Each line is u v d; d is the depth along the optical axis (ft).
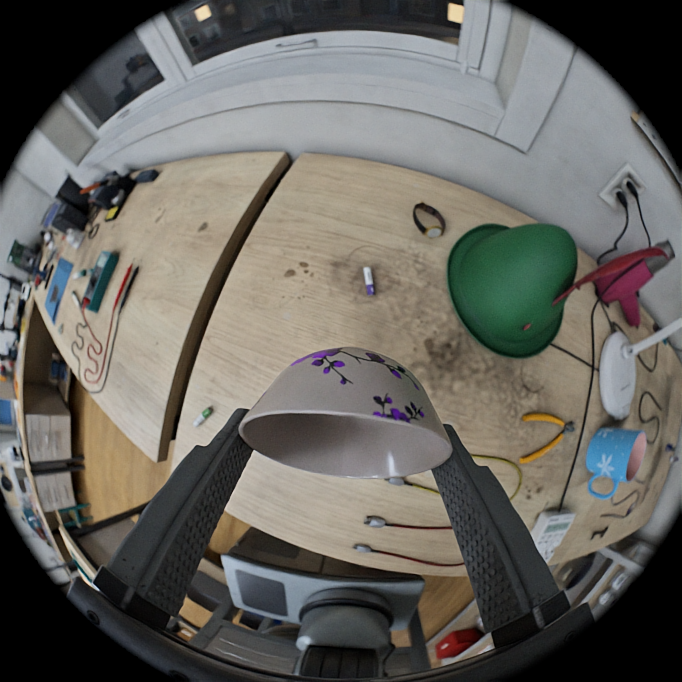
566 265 0.716
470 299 1.083
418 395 0.299
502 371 1.058
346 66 0.731
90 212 1.747
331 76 0.731
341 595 0.884
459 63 0.643
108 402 1.213
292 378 0.303
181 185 1.478
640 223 0.510
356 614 0.730
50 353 3.626
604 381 0.905
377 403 0.250
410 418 0.246
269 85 0.814
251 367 1.162
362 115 1.000
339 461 0.480
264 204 1.795
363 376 0.286
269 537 1.390
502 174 1.027
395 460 0.444
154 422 1.157
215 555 3.283
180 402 1.554
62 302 1.506
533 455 0.936
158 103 1.026
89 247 1.564
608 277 0.900
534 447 0.969
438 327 1.121
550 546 0.730
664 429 0.690
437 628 2.482
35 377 2.923
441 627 2.476
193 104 0.904
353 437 0.498
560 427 0.965
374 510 0.999
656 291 0.726
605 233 0.846
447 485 0.317
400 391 0.281
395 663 0.469
